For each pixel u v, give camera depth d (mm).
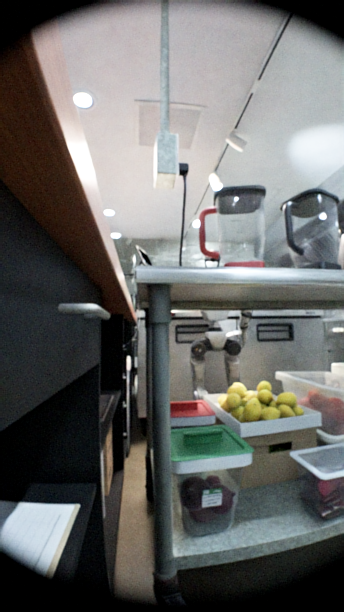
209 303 1286
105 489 986
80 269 374
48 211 206
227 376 1744
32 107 105
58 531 351
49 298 244
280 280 626
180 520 687
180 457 613
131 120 1857
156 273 586
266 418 875
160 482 554
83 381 536
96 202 234
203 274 601
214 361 2011
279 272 629
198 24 1159
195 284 611
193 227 3905
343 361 2811
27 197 182
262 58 1355
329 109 1708
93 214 222
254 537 602
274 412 882
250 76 1488
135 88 1576
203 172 2547
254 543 580
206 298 1173
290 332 2150
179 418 931
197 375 1687
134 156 2281
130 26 1159
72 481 506
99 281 491
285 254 4496
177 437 760
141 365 1932
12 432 502
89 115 1782
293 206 756
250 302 1316
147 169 2480
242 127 1942
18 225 176
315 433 908
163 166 631
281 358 2088
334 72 1392
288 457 880
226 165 2435
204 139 2082
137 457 1589
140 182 2701
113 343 1291
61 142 130
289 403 945
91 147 2132
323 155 2239
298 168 2457
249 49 1302
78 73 1431
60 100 116
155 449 567
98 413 532
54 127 119
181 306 1265
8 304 164
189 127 1937
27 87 94
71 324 324
